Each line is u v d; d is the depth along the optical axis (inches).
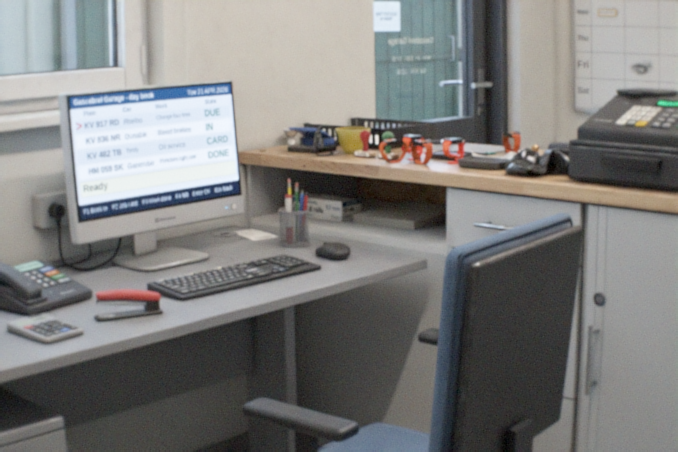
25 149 105.78
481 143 171.99
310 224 123.67
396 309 114.95
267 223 127.14
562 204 97.97
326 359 123.45
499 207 103.00
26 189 106.39
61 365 77.06
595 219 95.71
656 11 161.70
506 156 114.55
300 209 115.86
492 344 69.70
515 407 74.46
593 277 96.66
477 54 168.85
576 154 97.62
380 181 139.31
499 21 168.31
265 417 73.44
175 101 107.57
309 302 124.07
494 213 103.51
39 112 108.02
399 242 113.37
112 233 102.35
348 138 121.36
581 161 97.35
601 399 97.63
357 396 120.82
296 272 101.60
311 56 134.56
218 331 119.43
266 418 73.40
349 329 120.22
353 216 126.19
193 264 107.02
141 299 87.36
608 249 95.16
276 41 129.88
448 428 69.30
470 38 167.82
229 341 120.81
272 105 130.58
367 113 143.42
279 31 130.06
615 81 168.90
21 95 106.96
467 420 68.97
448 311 67.23
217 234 121.96
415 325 113.40
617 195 93.24
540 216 99.86
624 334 95.07
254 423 125.47
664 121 94.60
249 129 128.25
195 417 126.57
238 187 114.02
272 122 130.89
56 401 104.10
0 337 81.30
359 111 142.21
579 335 99.29
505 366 71.88
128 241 116.80
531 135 173.40
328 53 136.74
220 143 112.06
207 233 123.11
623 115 98.46
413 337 113.82
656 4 161.49
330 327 122.26
